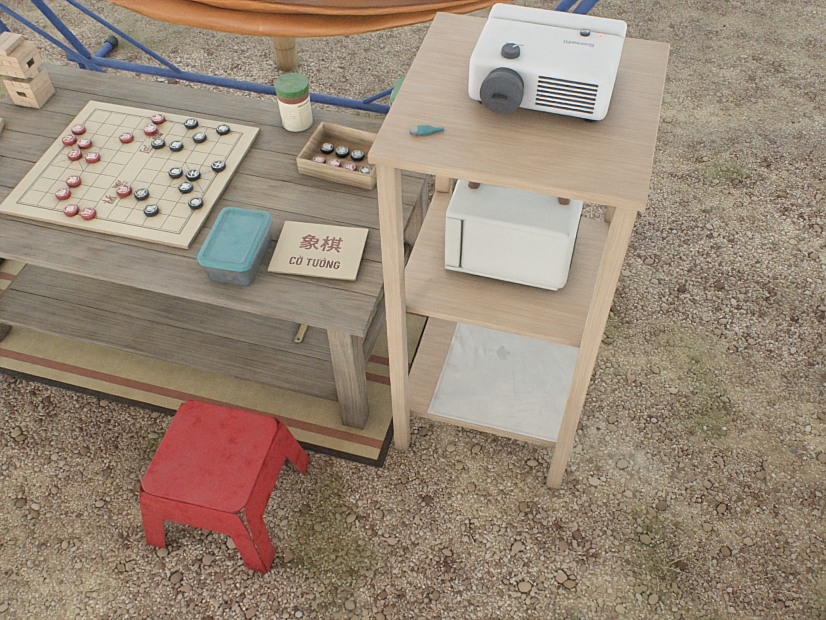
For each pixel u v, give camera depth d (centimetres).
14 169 200.1
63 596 179.1
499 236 153.8
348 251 178.6
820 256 240.9
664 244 245.1
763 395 209.8
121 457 201.0
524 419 189.6
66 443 203.9
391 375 175.6
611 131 129.2
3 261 244.0
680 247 244.2
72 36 291.8
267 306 170.6
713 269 238.2
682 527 187.0
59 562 184.0
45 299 219.0
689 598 176.6
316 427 205.0
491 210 152.8
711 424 204.5
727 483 194.0
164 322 213.2
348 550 184.6
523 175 122.7
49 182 195.0
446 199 180.8
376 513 190.3
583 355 151.4
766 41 313.7
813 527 186.6
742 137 276.9
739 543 184.4
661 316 227.1
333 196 192.2
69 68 227.7
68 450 202.6
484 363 200.2
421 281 165.2
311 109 214.1
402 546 185.0
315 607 176.5
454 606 176.1
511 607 175.8
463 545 185.0
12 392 214.1
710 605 175.6
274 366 203.4
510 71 125.2
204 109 214.7
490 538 185.9
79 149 202.8
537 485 194.3
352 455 199.8
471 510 190.4
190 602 177.7
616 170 123.1
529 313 159.3
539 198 154.7
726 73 300.8
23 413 209.8
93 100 217.9
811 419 205.0
